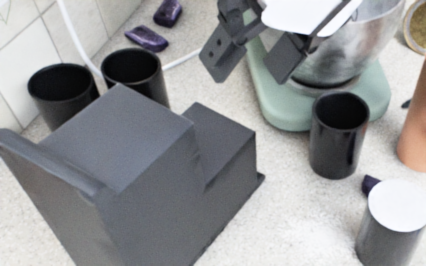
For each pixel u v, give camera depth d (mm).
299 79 707
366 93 730
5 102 651
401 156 701
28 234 599
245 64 811
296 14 368
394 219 526
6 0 572
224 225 613
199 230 555
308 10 371
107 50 807
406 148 682
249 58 768
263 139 716
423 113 619
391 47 864
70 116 613
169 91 761
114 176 397
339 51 607
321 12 383
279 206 647
